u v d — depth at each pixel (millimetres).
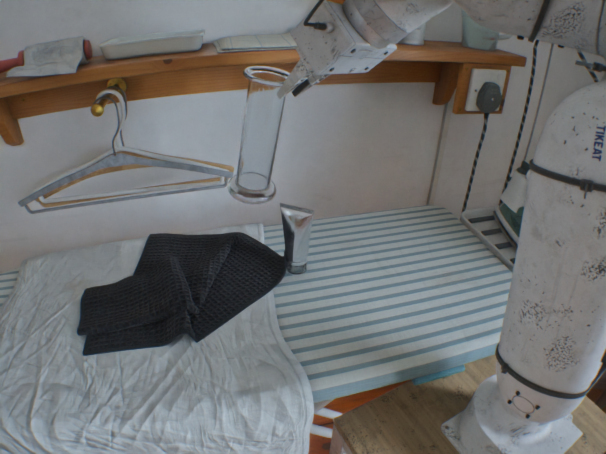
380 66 783
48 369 446
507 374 272
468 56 654
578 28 225
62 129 713
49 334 497
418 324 525
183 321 495
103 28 632
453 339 499
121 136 695
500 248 695
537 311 231
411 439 480
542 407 252
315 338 507
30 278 593
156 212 872
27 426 374
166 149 796
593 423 466
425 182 1007
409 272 620
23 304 543
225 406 416
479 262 639
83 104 682
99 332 496
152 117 750
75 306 547
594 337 208
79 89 664
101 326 499
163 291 541
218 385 439
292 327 524
